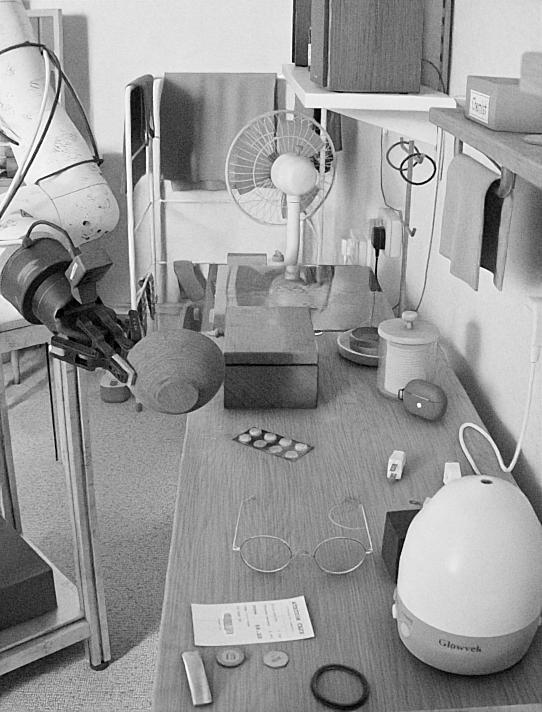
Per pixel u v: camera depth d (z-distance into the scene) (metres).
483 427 1.122
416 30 1.350
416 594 0.683
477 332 1.318
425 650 0.691
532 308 0.874
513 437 1.135
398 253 1.960
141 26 3.073
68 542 2.215
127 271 3.428
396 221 1.933
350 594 0.796
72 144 1.189
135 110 2.816
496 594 0.651
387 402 1.190
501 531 0.653
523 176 0.737
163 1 3.041
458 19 1.391
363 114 1.509
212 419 1.133
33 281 1.049
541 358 1.027
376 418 1.143
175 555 0.850
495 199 0.983
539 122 0.890
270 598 0.789
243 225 3.373
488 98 0.909
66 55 3.101
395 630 0.748
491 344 1.242
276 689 0.678
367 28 1.341
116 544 2.214
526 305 0.892
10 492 1.958
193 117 3.105
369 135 2.433
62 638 1.678
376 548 0.866
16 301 1.066
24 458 2.623
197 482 0.983
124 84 3.151
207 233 3.380
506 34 1.133
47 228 1.141
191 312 3.250
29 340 1.439
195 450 1.054
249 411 1.157
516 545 0.654
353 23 1.336
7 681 1.726
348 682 0.686
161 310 3.476
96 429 2.816
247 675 0.693
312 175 2.073
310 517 0.919
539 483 1.028
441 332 1.562
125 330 1.085
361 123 2.595
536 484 1.039
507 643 0.671
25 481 2.495
